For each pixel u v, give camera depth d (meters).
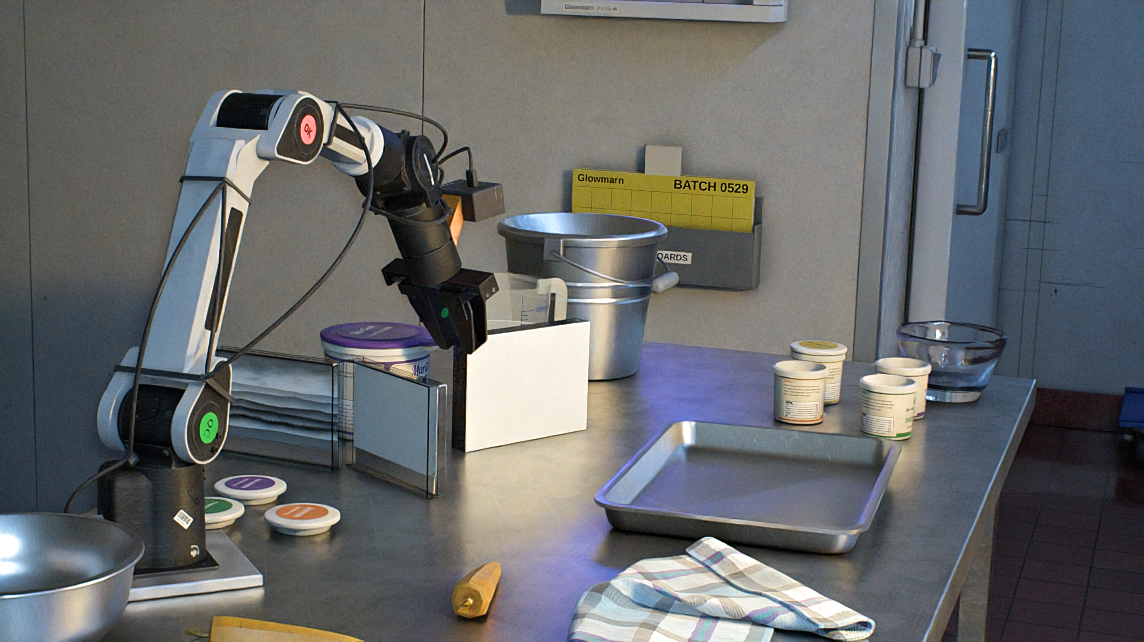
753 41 3.406
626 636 1.419
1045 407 5.815
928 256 3.729
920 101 3.689
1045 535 4.658
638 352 2.394
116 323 3.966
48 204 3.970
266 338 3.852
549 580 1.579
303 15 3.695
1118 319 5.709
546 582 1.573
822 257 3.435
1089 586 4.272
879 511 1.815
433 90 3.632
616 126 3.521
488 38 3.575
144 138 3.864
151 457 1.524
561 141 3.563
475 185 1.935
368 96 3.680
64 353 4.023
